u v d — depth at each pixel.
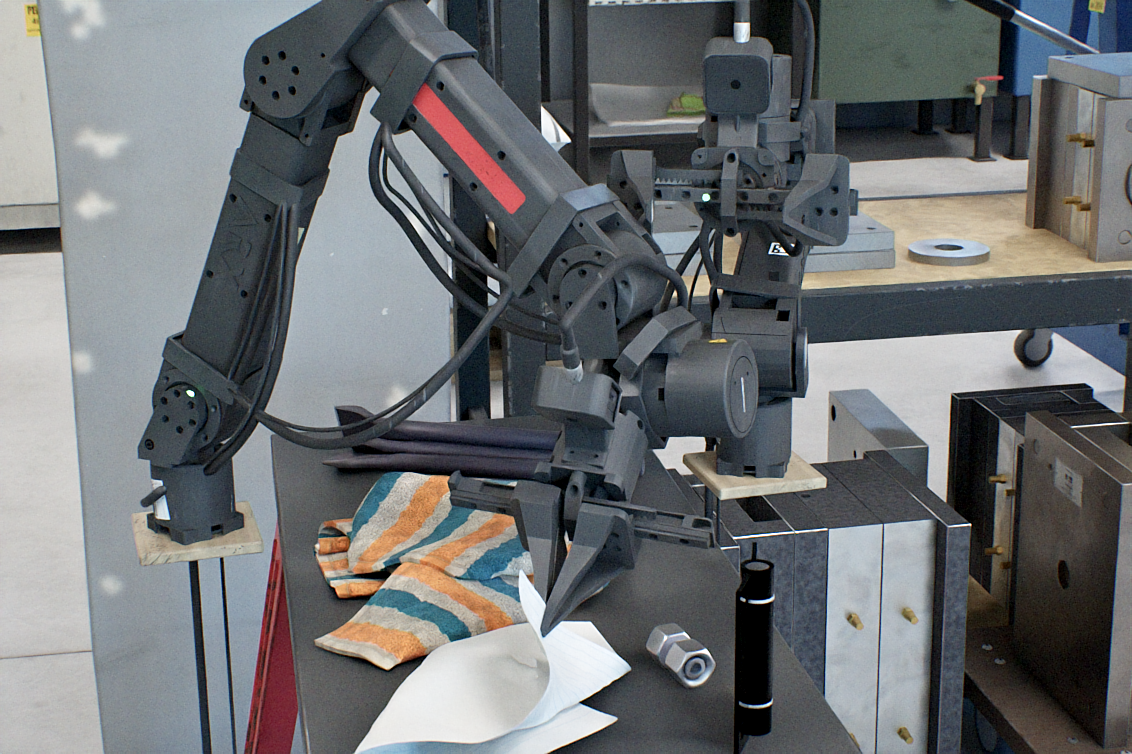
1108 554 2.023
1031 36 5.962
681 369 1.223
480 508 1.236
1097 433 2.141
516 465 1.570
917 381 3.854
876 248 2.357
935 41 5.914
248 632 2.294
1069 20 5.969
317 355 2.216
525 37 2.106
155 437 1.404
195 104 2.115
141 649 2.277
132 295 2.161
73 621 2.807
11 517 3.217
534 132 1.267
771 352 1.489
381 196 1.278
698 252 2.341
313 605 1.339
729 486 1.523
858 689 2.080
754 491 1.525
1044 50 5.982
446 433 1.596
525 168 1.234
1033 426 2.193
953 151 6.227
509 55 2.109
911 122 6.700
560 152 6.334
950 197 2.754
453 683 1.149
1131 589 2.016
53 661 2.679
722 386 1.208
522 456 1.585
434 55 1.239
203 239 2.157
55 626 2.792
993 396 2.609
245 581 2.276
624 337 1.240
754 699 1.137
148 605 2.263
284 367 2.213
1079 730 2.106
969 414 2.609
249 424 1.349
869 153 6.220
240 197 1.332
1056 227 2.511
